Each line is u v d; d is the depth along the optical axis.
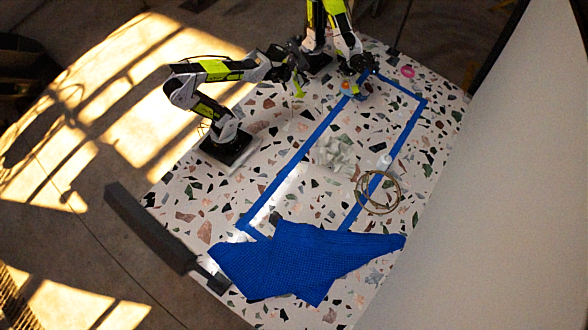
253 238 0.999
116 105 2.276
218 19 2.793
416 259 0.742
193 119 2.207
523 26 0.772
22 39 2.371
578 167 0.236
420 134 1.208
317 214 1.042
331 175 1.112
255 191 1.078
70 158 2.036
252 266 0.949
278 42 2.620
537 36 0.577
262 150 1.156
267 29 2.711
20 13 3.037
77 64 2.543
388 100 1.288
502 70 0.876
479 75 1.185
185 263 0.351
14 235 1.707
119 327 1.501
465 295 0.363
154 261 1.716
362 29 2.759
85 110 2.257
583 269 0.158
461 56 2.672
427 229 0.828
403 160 1.148
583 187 0.211
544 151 0.346
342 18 1.034
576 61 0.314
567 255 0.192
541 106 0.420
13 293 1.564
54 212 1.823
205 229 1.009
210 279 0.773
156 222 0.386
